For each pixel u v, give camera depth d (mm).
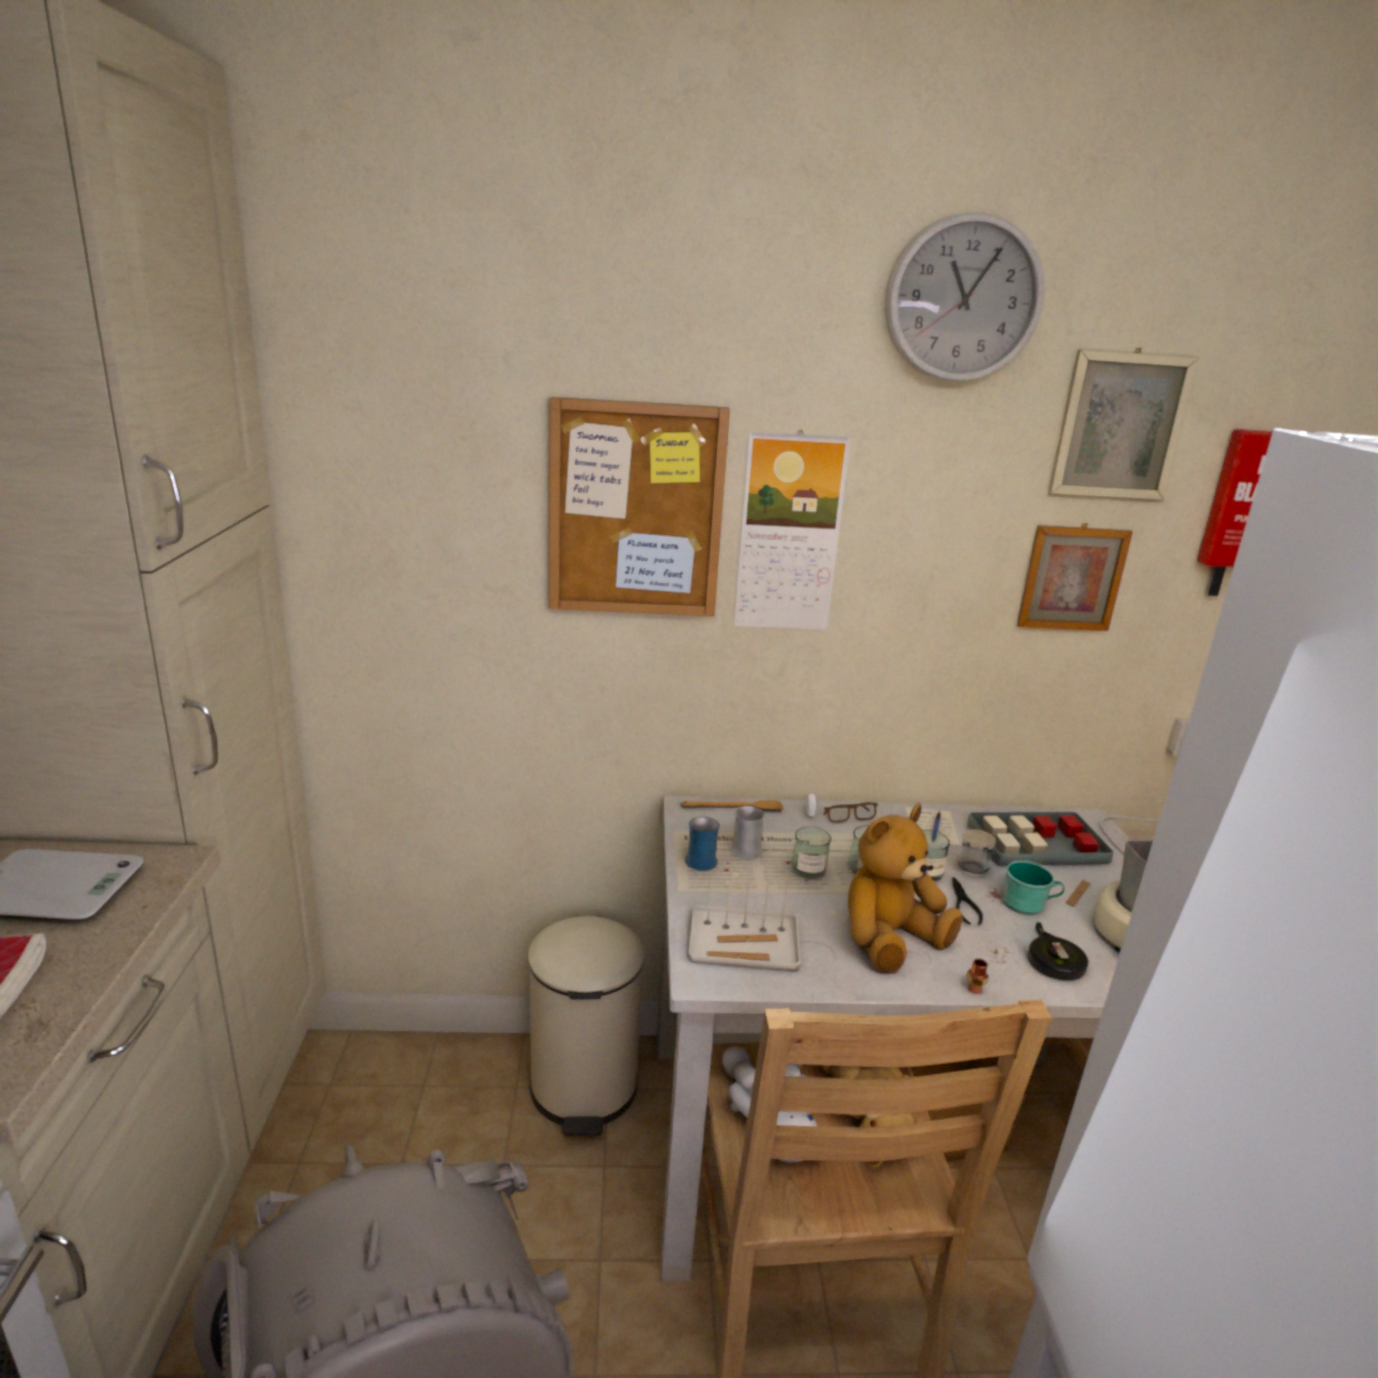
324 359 1832
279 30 1617
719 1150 1659
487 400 1876
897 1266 1958
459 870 2307
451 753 2181
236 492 1750
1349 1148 596
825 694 2163
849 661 2133
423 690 2116
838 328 1851
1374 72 1712
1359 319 1885
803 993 1616
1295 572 663
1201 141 1746
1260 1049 682
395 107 1670
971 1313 1874
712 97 1686
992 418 1932
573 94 1675
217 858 1636
